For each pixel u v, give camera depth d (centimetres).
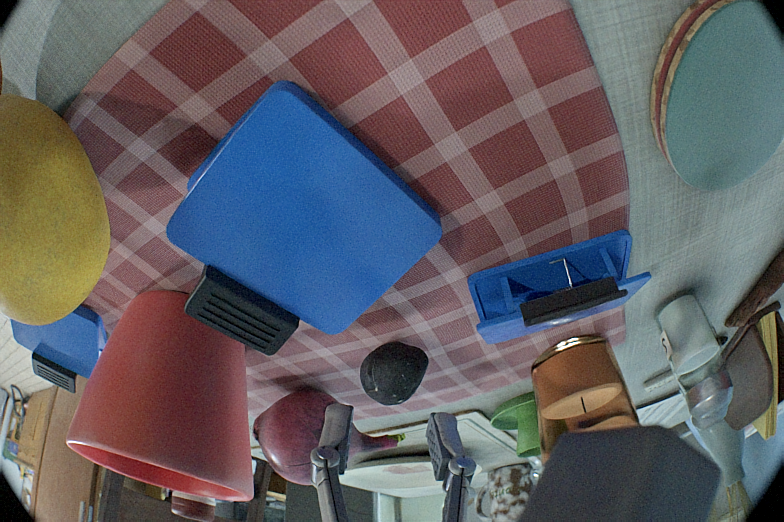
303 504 164.8
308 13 10.1
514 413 34.8
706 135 11.7
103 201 12.1
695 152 12.3
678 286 21.4
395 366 20.7
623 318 23.4
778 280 19.4
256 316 14.6
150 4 9.0
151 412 13.5
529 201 15.8
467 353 25.0
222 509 228.0
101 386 13.9
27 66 9.1
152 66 10.5
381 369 20.9
